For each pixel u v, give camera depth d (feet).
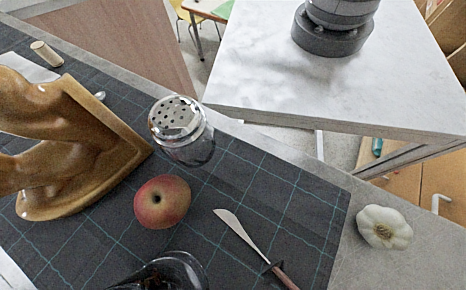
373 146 3.675
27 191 0.659
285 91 1.283
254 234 0.697
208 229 0.706
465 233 0.686
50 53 1.107
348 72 1.359
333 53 1.399
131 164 0.792
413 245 0.671
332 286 0.619
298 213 0.728
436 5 4.148
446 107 1.188
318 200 0.751
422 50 1.460
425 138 1.189
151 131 0.568
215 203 0.753
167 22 2.928
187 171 0.823
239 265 0.651
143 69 3.303
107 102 1.028
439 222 0.706
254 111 1.236
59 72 1.155
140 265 0.656
